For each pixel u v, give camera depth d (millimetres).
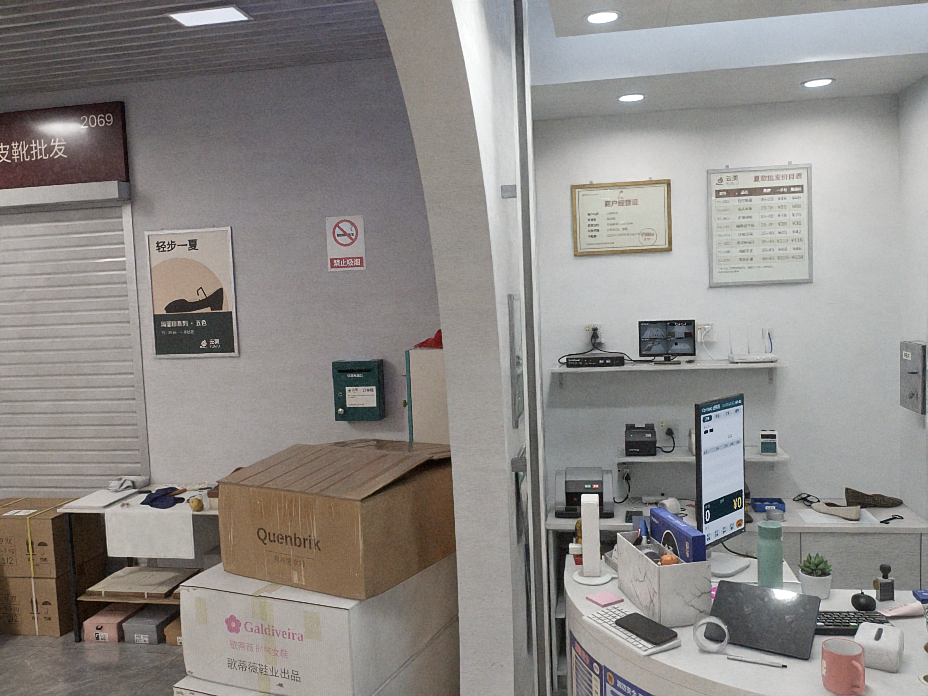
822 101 3520
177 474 4681
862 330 3566
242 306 4523
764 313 3636
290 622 2463
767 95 3411
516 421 2669
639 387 3764
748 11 2686
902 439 3541
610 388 3789
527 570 2916
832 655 1688
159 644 4180
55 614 4313
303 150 4384
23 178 4666
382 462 2707
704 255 3663
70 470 4803
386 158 4304
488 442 2463
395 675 2619
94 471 4774
